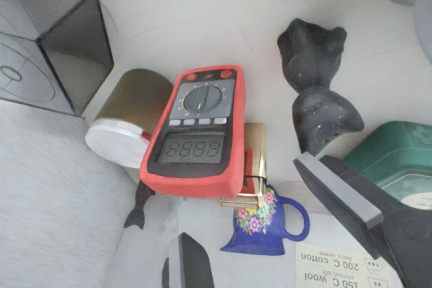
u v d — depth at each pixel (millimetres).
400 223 51
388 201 61
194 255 91
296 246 491
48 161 303
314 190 87
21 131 262
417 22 86
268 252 412
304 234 365
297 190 435
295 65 150
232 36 193
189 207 563
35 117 277
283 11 170
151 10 184
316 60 145
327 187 71
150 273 479
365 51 187
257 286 457
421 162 207
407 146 220
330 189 69
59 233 334
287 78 159
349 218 63
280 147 321
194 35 197
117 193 487
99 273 448
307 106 124
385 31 171
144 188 455
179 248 87
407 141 223
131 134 186
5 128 244
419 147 219
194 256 91
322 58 149
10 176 254
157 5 180
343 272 464
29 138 272
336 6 162
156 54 220
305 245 494
